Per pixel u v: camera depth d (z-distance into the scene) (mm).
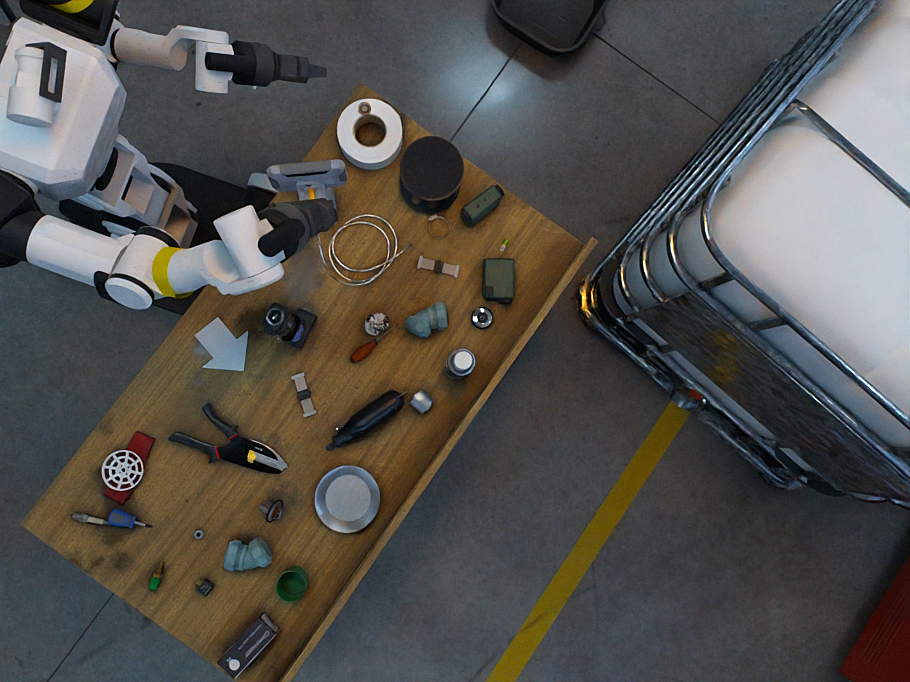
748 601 2754
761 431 2469
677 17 2959
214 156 2821
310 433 1890
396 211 1956
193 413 1882
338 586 1858
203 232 2620
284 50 2872
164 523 1854
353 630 2679
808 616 2759
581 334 2821
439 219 1959
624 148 2898
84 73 1417
